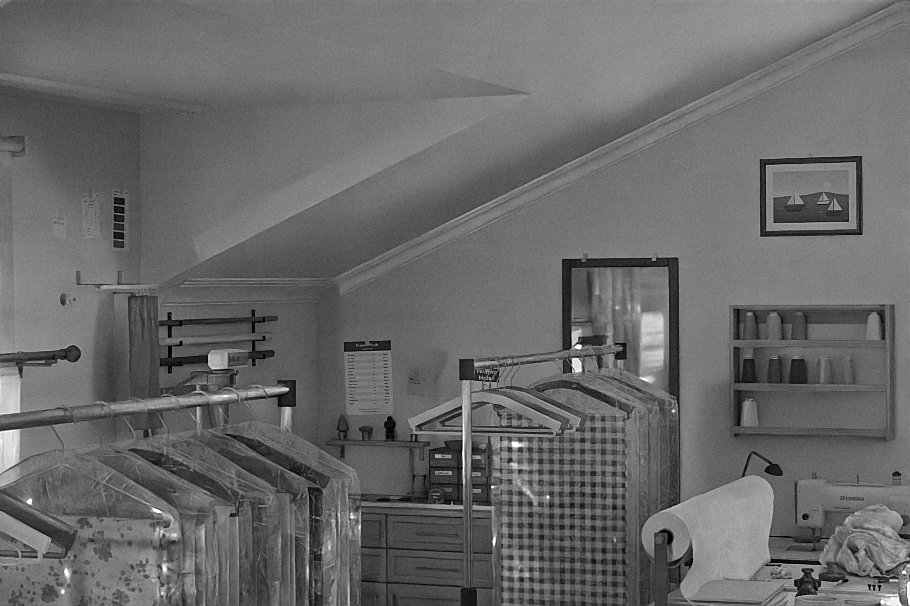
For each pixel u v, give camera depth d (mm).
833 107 6937
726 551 4854
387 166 6138
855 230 6896
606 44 5706
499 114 6036
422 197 6800
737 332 7056
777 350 7027
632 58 6010
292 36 4519
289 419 3615
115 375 6274
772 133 7024
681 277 7163
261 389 3509
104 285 6048
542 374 7378
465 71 5372
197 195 6406
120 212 6371
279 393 3573
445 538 7073
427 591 7095
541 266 7375
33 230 5905
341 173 6200
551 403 4798
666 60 6223
